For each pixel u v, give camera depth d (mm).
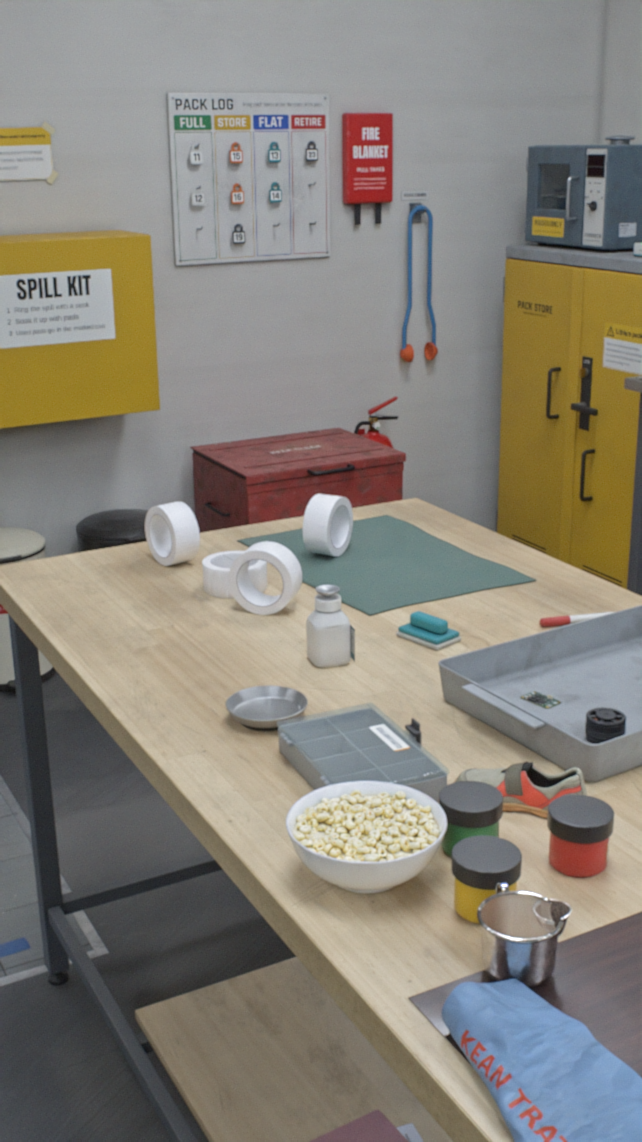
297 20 3961
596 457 4089
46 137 3695
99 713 1707
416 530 2392
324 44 4026
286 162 4066
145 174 3872
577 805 1280
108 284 3621
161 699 1689
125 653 1843
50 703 3721
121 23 3709
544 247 4247
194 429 4194
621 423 3953
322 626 1758
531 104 4453
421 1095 1022
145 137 3840
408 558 2238
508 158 4472
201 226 3992
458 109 4321
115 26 3703
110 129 3783
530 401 4353
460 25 4234
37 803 2333
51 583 2141
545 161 4173
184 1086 1917
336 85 4085
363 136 4137
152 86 3805
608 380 3974
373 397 4487
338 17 4022
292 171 4084
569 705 1645
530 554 2256
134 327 3695
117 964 2530
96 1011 2392
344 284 4305
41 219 3762
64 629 1937
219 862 1370
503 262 4586
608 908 1216
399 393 4534
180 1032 2035
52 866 2386
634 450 3920
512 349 4395
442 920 1202
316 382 4361
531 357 4306
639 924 1187
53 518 4047
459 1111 968
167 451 4170
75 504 4070
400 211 4327
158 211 3925
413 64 4193
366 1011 1091
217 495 4011
